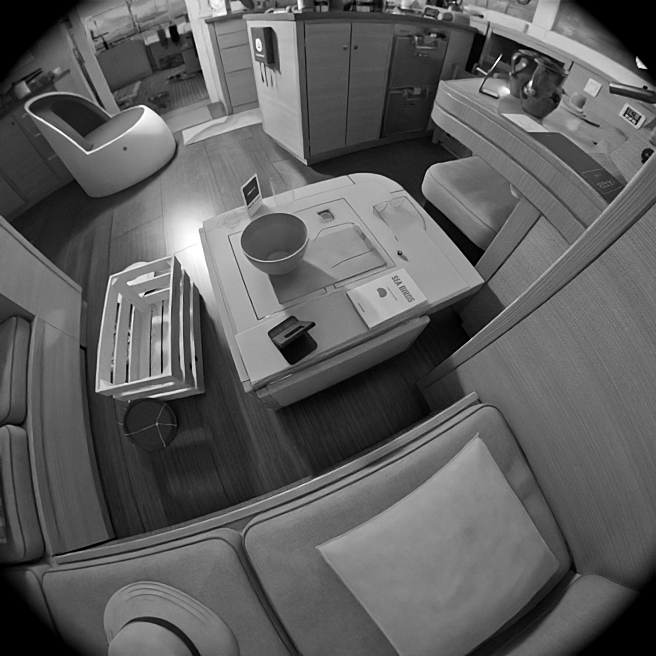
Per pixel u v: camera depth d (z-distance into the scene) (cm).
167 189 156.1
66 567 36.4
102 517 68.8
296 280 74.2
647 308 20.5
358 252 78.6
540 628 26.3
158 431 89.6
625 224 20.0
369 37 96.8
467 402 63.3
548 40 91.5
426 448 51.7
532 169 47.8
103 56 272.6
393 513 40.1
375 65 113.5
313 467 88.6
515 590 28.5
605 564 29.2
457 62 127.7
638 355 23.0
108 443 88.4
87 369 101.8
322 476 56.5
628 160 37.2
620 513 27.0
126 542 46.7
